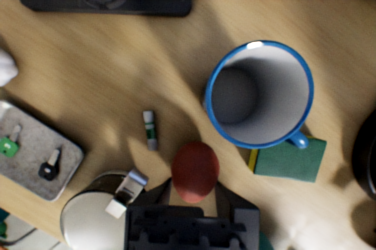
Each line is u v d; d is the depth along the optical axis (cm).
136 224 11.6
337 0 19.3
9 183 24.8
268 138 13.6
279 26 20.0
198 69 21.1
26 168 24.0
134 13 19.7
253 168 21.4
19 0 19.2
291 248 25.8
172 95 21.8
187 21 20.1
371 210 24.2
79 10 19.5
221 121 21.7
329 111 21.7
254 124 18.0
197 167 17.6
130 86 21.7
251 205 13.7
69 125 22.9
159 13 19.4
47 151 23.4
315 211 24.5
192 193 18.3
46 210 25.6
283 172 21.0
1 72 19.1
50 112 22.6
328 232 25.1
